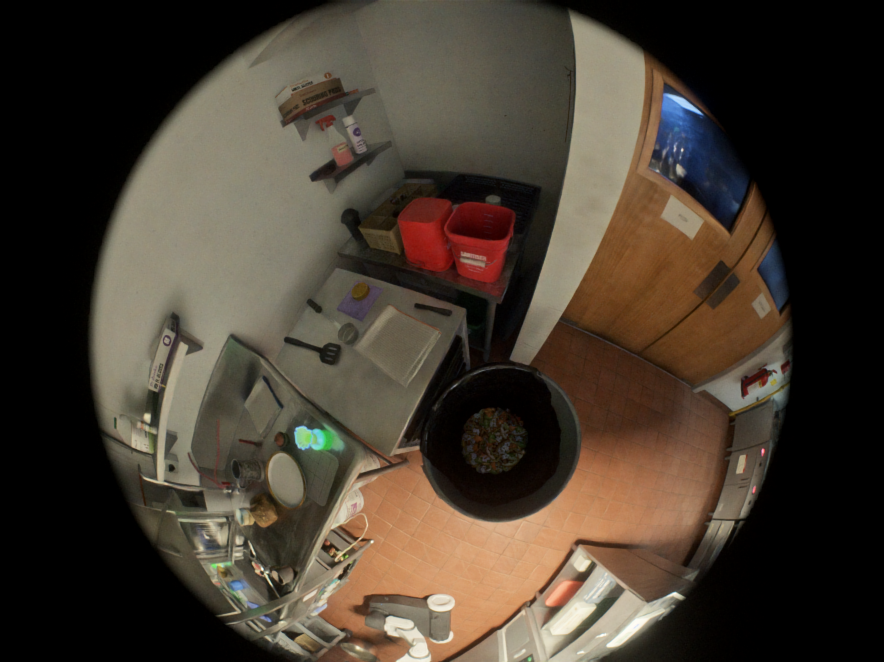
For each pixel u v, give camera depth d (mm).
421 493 1305
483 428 1043
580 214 422
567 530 995
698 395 1056
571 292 676
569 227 475
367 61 442
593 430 1275
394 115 847
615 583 357
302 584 384
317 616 595
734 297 362
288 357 773
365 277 869
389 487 1349
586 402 1370
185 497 345
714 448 728
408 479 1359
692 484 713
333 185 826
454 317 723
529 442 1084
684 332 867
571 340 1586
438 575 987
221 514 461
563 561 870
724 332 543
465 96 631
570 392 1427
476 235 852
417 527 1195
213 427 611
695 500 595
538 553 959
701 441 860
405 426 605
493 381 884
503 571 937
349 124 635
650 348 1229
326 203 906
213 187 348
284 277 880
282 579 335
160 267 262
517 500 669
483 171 1054
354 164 755
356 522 1239
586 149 268
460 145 943
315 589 460
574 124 231
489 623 658
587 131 229
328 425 669
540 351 1594
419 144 1022
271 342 929
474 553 1049
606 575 434
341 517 977
